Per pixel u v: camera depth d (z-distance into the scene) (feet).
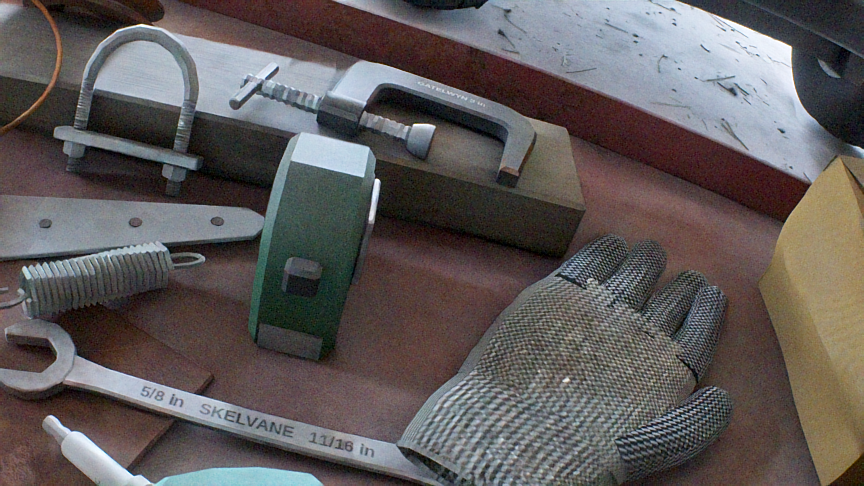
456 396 0.928
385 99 1.344
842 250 1.120
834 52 3.152
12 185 1.108
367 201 0.938
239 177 1.253
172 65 1.285
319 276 0.894
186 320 0.990
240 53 1.381
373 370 1.006
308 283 0.893
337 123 1.197
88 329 0.913
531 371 0.988
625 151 1.705
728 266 1.447
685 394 1.054
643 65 4.238
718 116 3.932
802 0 2.587
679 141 1.648
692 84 4.233
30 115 1.100
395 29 1.699
